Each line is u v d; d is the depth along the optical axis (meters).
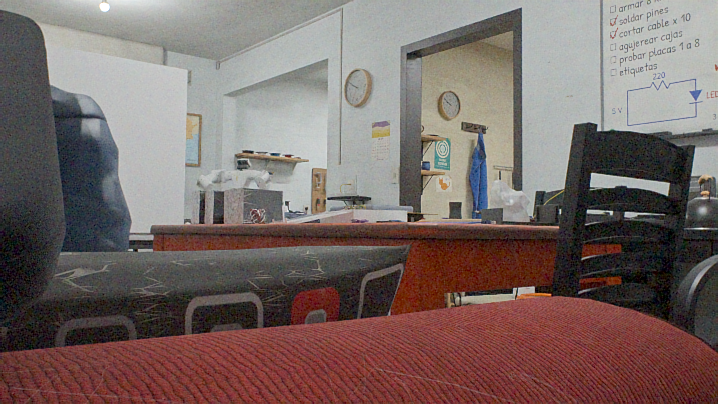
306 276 0.358
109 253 0.315
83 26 5.850
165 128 2.633
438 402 0.205
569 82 3.552
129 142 2.537
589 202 1.191
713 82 2.948
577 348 0.277
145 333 0.293
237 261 0.341
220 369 0.188
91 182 0.351
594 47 3.441
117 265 0.300
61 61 2.384
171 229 2.115
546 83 3.669
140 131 2.566
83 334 0.275
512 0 3.883
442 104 5.715
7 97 0.210
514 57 3.849
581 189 1.145
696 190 2.867
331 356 0.210
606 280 1.758
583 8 3.503
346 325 0.259
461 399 0.212
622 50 3.302
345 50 5.174
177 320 0.303
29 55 0.270
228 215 2.020
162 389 0.170
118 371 0.176
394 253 0.409
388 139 4.716
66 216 0.343
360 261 0.389
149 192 2.582
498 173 6.258
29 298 0.150
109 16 5.569
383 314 0.405
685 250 2.464
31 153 0.173
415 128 4.631
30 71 0.248
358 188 4.968
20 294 0.146
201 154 6.809
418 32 4.516
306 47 5.619
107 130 0.371
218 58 6.869
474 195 5.879
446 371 0.224
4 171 0.159
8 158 0.167
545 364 0.254
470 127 5.984
